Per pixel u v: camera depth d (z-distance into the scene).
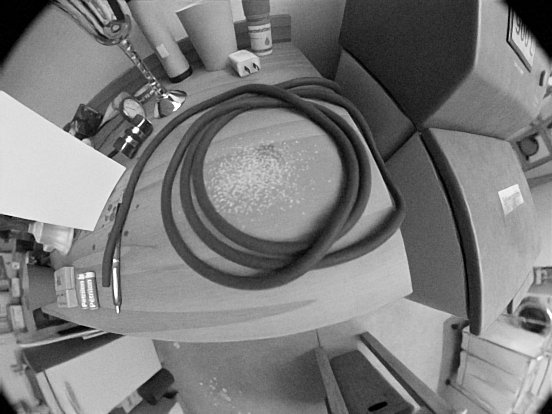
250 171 0.124
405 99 0.103
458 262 0.092
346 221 0.102
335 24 0.143
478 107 0.058
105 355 0.413
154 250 0.118
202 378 0.813
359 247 0.098
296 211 0.116
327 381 0.516
